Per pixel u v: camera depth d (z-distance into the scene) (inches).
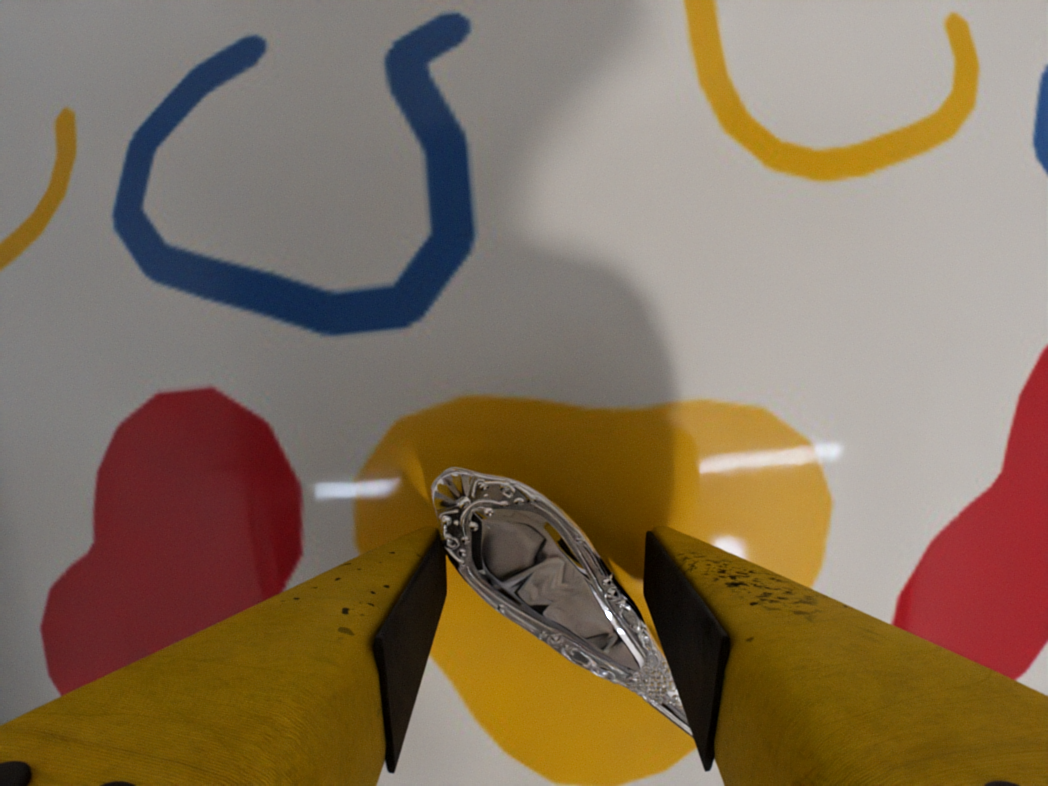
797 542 4.88
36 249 5.02
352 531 5.06
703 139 4.65
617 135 4.68
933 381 4.70
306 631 2.63
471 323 4.87
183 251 4.94
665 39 4.59
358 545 5.07
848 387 4.75
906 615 4.88
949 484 4.76
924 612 4.87
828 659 2.21
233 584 5.17
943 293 4.63
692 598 3.24
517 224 4.78
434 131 4.75
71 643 5.36
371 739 2.52
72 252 5.00
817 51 4.51
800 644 2.39
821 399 4.77
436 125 4.75
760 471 4.84
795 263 4.69
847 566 4.87
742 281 4.73
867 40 4.47
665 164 4.68
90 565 5.25
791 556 4.89
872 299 4.68
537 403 4.89
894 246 4.63
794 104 4.57
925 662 2.03
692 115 4.64
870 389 4.74
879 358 4.71
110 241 4.97
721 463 4.86
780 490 4.85
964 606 4.84
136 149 4.89
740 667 2.50
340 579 3.41
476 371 4.90
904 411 4.74
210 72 4.80
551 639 4.42
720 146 4.65
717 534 4.90
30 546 5.29
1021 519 4.74
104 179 4.93
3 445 5.22
